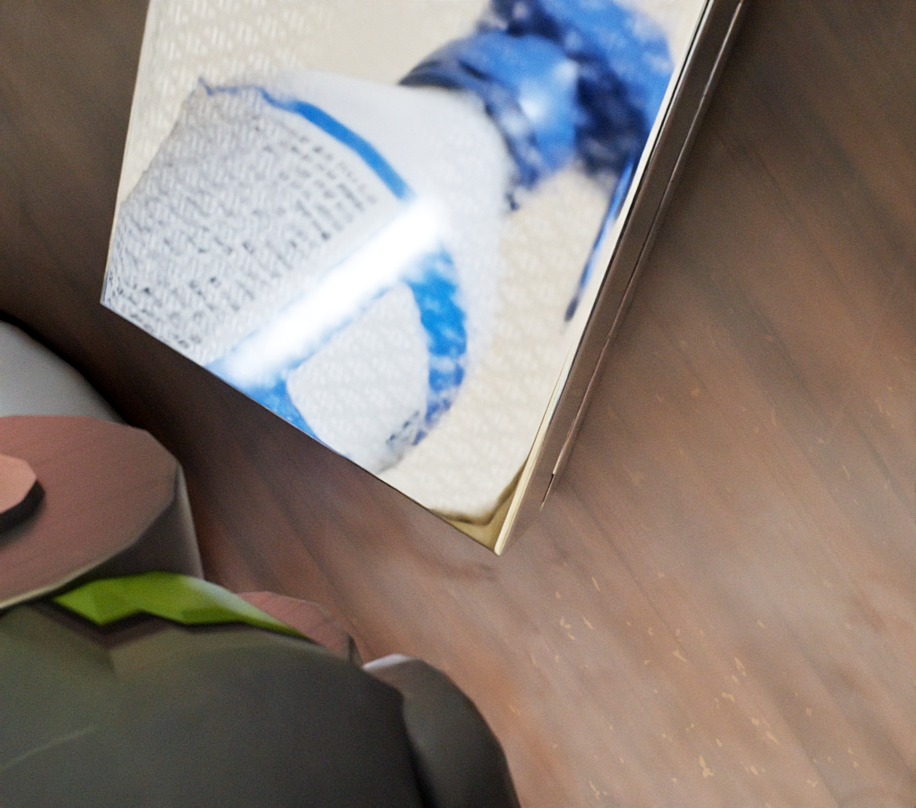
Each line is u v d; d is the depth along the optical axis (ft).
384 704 0.168
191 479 0.944
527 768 0.927
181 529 0.191
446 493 0.794
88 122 0.857
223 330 0.811
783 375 0.739
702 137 0.704
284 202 0.758
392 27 0.690
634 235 0.697
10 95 0.873
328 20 0.702
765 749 0.842
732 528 0.789
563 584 0.853
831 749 0.823
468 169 0.704
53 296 0.928
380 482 0.879
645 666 0.853
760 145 0.693
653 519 0.808
